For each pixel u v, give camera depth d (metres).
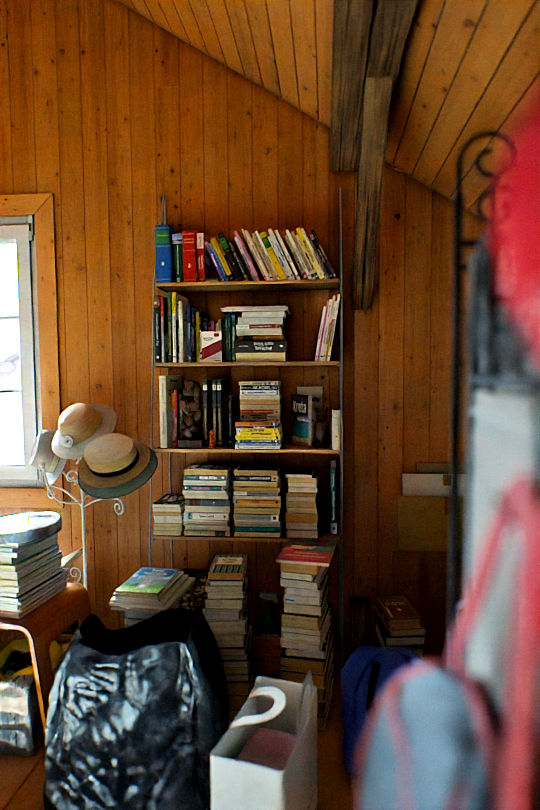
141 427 2.484
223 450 2.189
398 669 1.639
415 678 0.432
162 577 1.914
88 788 1.517
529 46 1.260
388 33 1.376
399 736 0.393
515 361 0.434
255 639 2.213
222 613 1.904
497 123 1.606
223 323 2.303
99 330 2.473
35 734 1.812
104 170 2.423
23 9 2.410
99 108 2.407
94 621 1.723
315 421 2.221
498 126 1.616
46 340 2.482
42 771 1.699
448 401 2.346
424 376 2.349
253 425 2.183
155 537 2.199
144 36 2.367
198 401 2.235
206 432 2.251
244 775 1.248
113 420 2.262
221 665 1.603
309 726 1.430
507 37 1.273
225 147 2.366
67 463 2.530
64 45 2.403
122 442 2.076
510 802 0.272
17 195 2.450
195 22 2.128
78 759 1.527
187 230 2.405
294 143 2.336
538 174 0.163
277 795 1.222
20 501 2.546
